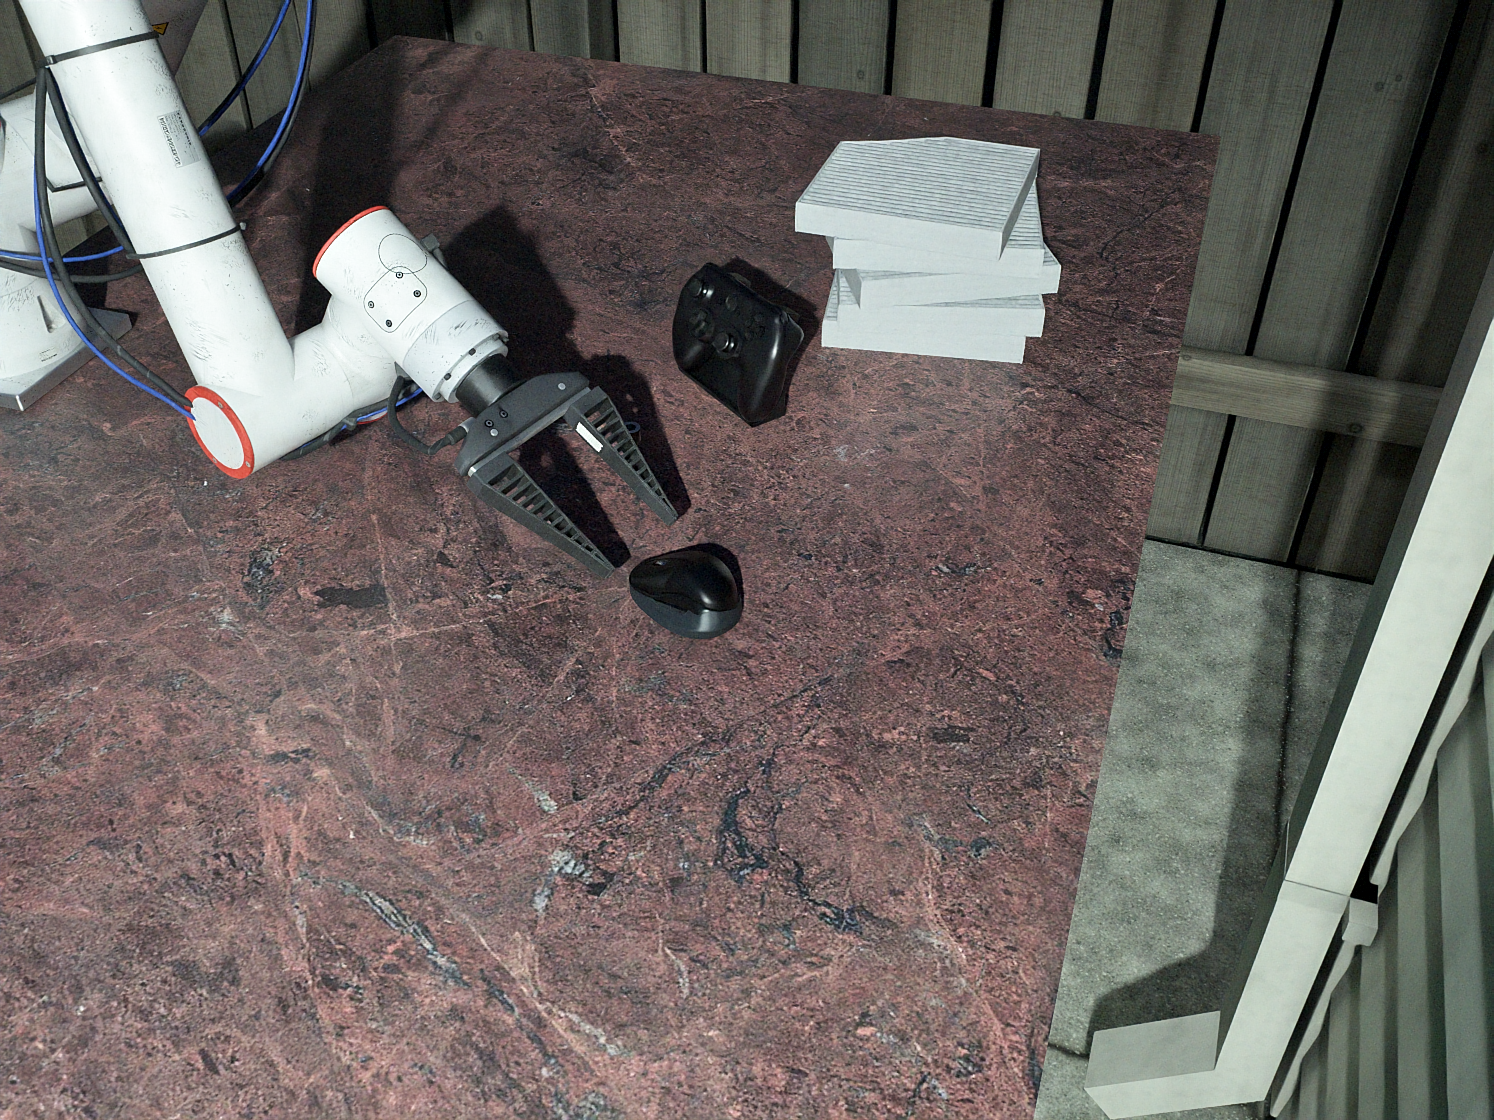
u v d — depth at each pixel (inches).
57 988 33.59
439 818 37.60
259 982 33.71
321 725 40.24
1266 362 88.86
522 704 40.87
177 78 104.98
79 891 35.77
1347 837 49.40
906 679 41.65
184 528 47.25
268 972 33.93
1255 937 55.76
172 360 55.49
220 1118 31.05
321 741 39.76
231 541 46.71
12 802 38.04
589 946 34.49
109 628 43.42
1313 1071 56.29
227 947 34.48
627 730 40.07
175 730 40.09
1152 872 77.73
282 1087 31.62
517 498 43.24
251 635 43.16
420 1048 32.36
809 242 63.17
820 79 88.61
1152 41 80.58
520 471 43.12
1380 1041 46.77
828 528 47.21
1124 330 57.19
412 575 45.35
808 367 55.04
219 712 40.64
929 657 42.38
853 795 38.20
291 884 35.93
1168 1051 61.56
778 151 70.79
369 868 36.32
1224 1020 59.46
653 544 46.56
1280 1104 60.55
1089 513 47.83
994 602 44.30
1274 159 82.25
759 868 36.31
